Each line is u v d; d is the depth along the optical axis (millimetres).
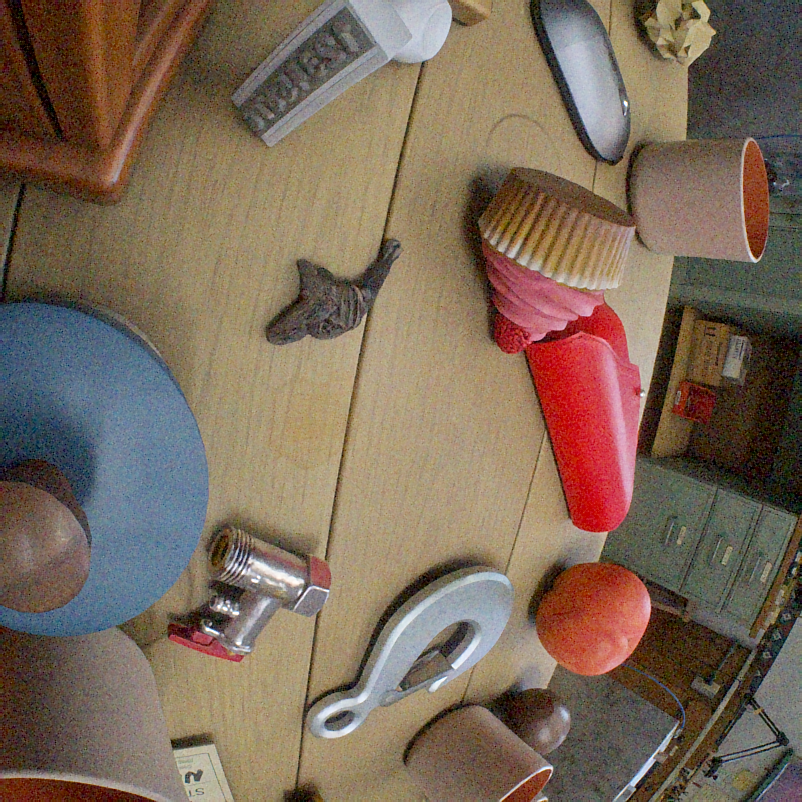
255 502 161
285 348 156
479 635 239
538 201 148
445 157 175
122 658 116
